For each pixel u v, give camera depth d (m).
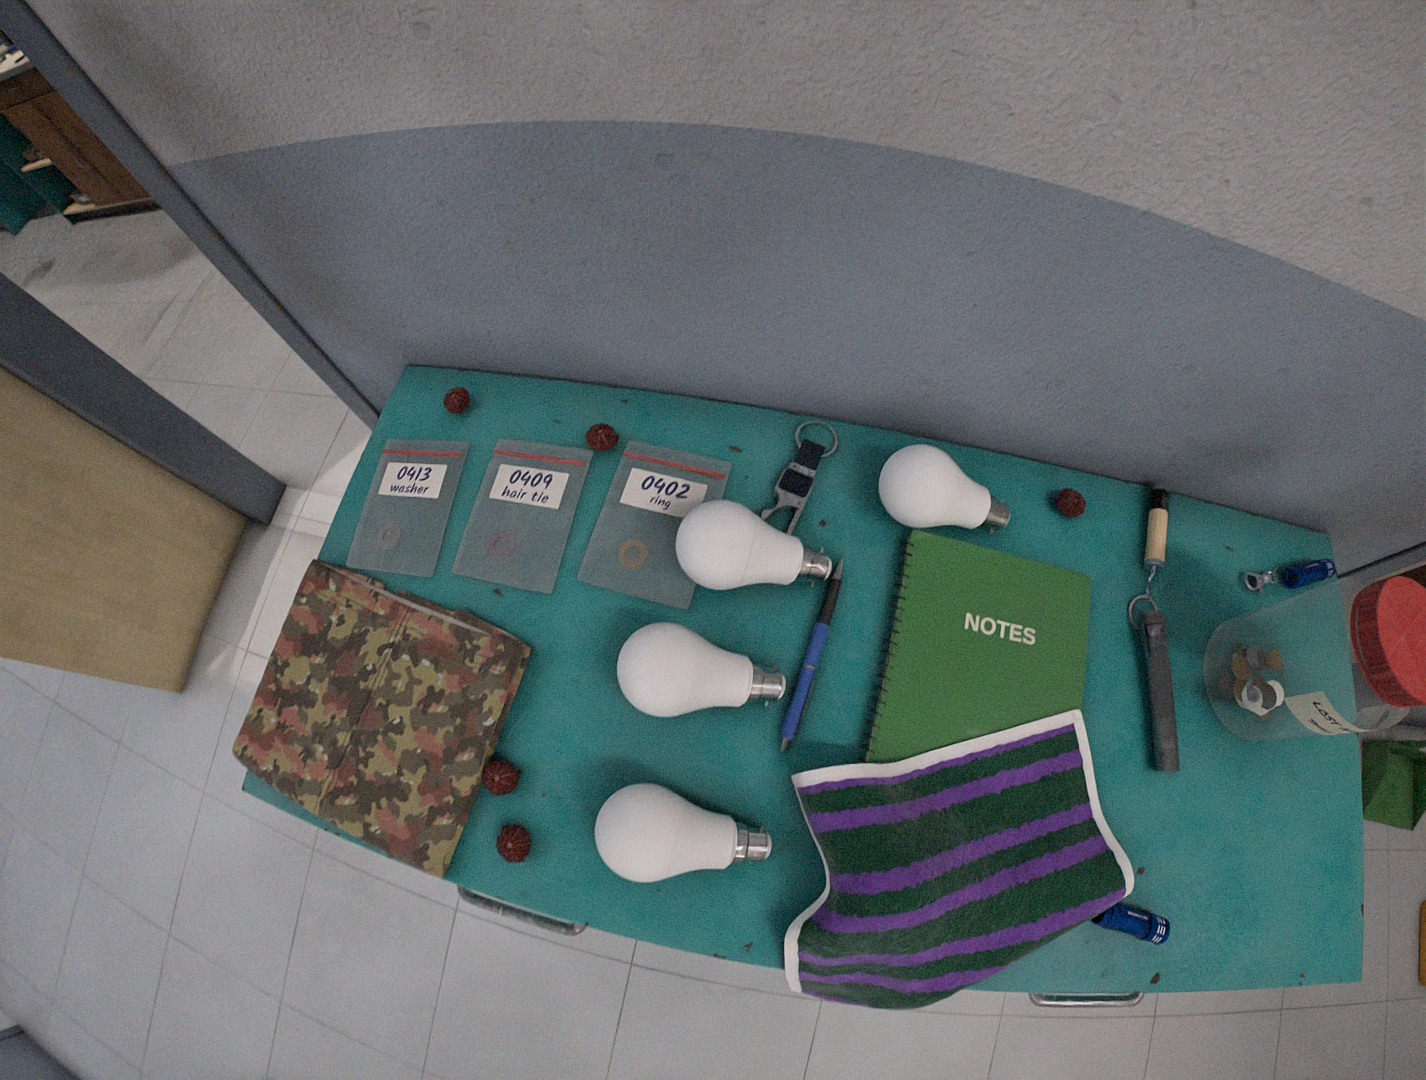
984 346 0.342
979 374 0.367
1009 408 0.392
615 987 0.984
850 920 0.280
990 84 0.192
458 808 0.340
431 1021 0.944
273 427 1.518
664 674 0.326
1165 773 0.342
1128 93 0.175
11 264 2.156
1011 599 0.384
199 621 1.263
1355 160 0.156
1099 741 0.355
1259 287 0.231
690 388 0.460
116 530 0.989
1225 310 0.253
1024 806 0.329
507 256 0.349
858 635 0.391
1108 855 0.303
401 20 0.198
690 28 0.197
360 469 0.452
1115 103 0.180
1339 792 0.321
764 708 0.374
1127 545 0.409
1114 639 0.381
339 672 0.378
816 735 0.367
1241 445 0.347
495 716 0.359
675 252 0.326
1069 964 0.299
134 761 1.138
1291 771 0.332
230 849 1.067
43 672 1.226
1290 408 0.298
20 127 1.569
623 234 0.318
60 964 0.914
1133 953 0.297
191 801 1.106
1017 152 0.217
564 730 0.371
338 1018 0.933
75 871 1.013
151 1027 0.881
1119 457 0.407
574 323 0.407
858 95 0.212
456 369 0.487
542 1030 0.946
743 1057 0.924
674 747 0.366
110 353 1.729
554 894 0.330
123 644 1.030
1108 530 0.414
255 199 0.311
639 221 0.307
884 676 0.367
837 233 0.289
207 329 1.718
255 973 0.958
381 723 0.362
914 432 0.450
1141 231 0.231
